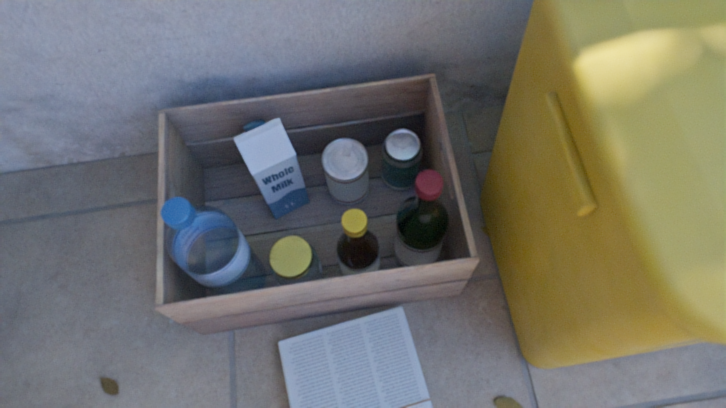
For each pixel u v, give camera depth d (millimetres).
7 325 891
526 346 807
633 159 399
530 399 827
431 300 888
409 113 921
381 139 981
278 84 882
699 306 356
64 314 896
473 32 835
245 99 819
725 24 438
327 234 932
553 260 612
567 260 567
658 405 819
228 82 860
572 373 838
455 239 800
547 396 825
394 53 852
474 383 835
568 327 603
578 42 445
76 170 1004
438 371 843
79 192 986
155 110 901
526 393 828
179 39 759
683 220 376
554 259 608
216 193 970
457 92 980
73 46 743
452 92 977
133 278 917
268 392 838
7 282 920
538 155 598
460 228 752
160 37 751
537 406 822
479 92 991
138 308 896
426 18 790
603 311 498
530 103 595
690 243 370
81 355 868
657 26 439
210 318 788
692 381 828
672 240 373
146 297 903
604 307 494
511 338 861
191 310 722
